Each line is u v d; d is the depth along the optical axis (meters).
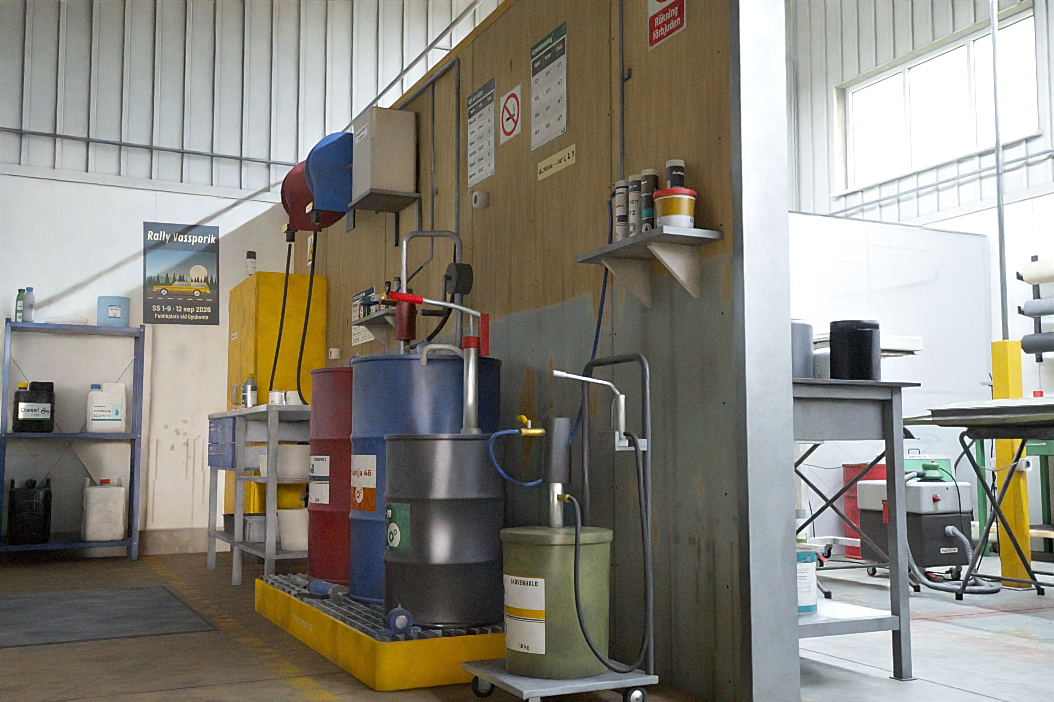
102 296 6.796
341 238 6.475
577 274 3.699
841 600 4.856
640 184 3.224
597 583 2.801
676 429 3.107
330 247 6.700
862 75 9.056
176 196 7.267
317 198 5.545
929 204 8.302
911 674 3.193
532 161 4.066
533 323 4.002
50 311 6.864
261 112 7.592
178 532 7.098
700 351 3.013
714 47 3.011
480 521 3.251
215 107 7.434
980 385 7.592
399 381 3.726
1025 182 7.503
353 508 3.835
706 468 2.965
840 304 7.089
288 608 3.995
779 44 2.958
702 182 3.037
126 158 7.159
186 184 7.292
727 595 2.857
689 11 3.133
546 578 2.759
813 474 6.872
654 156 3.275
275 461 4.789
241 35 7.575
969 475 7.475
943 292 7.514
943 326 7.480
